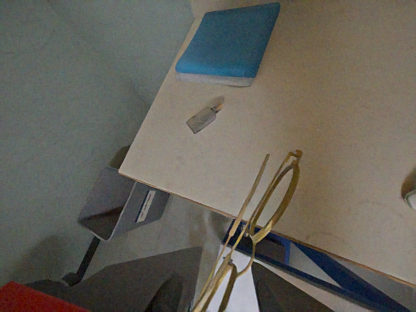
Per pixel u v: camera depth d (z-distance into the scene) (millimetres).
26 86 710
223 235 1016
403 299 697
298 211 234
